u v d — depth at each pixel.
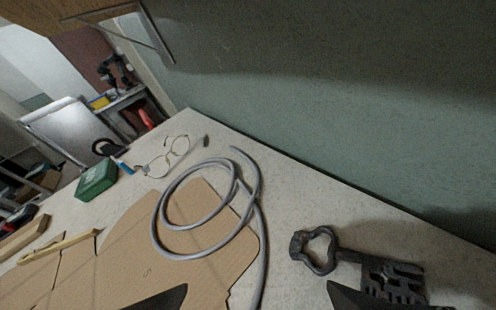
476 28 0.079
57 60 2.667
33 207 0.375
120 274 0.201
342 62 0.151
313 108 0.218
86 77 2.012
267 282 0.168
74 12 0.288
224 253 0.199
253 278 0.174
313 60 0.171
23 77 2.448
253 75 0.258
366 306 0.063
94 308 0.173
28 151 2.317
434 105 0.119
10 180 2.324
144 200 0.306
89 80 2.044
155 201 0.297
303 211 0.224
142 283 0.188
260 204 0.248
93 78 2.070
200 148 0.404
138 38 0.643
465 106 0.105
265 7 0.164
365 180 0.236
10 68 2.315
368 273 0.146
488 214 0.136
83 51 1.914
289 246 0.183
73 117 1.806
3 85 2.306
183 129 0.514
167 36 0.399
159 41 0.469
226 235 0.218
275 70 0.219
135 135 2.644
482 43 0.081
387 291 0.132
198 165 0.342
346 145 0.219
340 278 0.156
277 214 0.230
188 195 0.290
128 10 0.414
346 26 0.127
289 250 0.180
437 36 0.093
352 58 0.142
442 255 0.145
